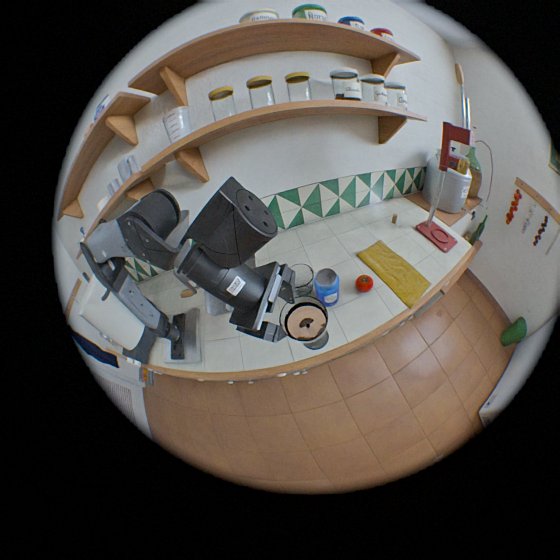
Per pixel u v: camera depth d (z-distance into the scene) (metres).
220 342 0.330
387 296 0.397
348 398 0.601
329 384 0.717
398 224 0.650
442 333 0.770
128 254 0.081
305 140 0.523
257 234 0.115
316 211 0.733
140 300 0.171
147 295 0.457
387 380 0.645
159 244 0.087
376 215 0.730
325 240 0.638
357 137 0.571
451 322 0.802
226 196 0.098
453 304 0.921
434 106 0.511
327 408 0.555
